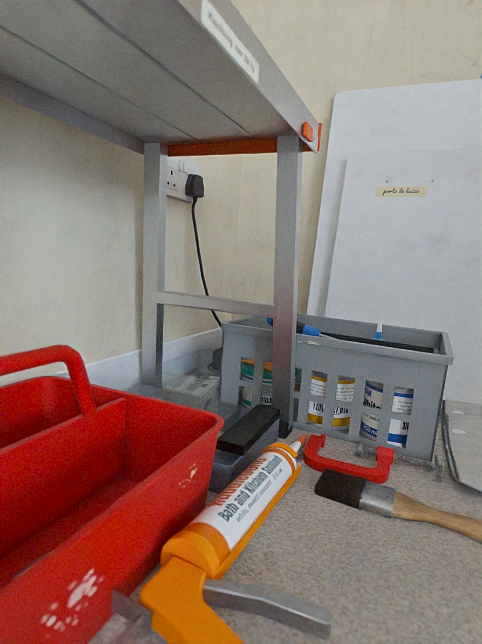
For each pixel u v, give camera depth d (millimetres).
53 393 564
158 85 461
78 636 284
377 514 487
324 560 405
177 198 867
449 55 911
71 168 613
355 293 954
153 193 692
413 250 908
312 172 1065
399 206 924
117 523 300
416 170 913
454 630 336
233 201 1124
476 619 348
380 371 647
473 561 419
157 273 722
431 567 406
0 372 341
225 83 442
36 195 566
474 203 865
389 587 377
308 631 300
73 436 434
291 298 628
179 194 866
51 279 607
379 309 932
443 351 704
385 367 643
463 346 862
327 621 295
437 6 909
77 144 618
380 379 649
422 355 612
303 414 712
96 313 702
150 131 640
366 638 323
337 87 1015
